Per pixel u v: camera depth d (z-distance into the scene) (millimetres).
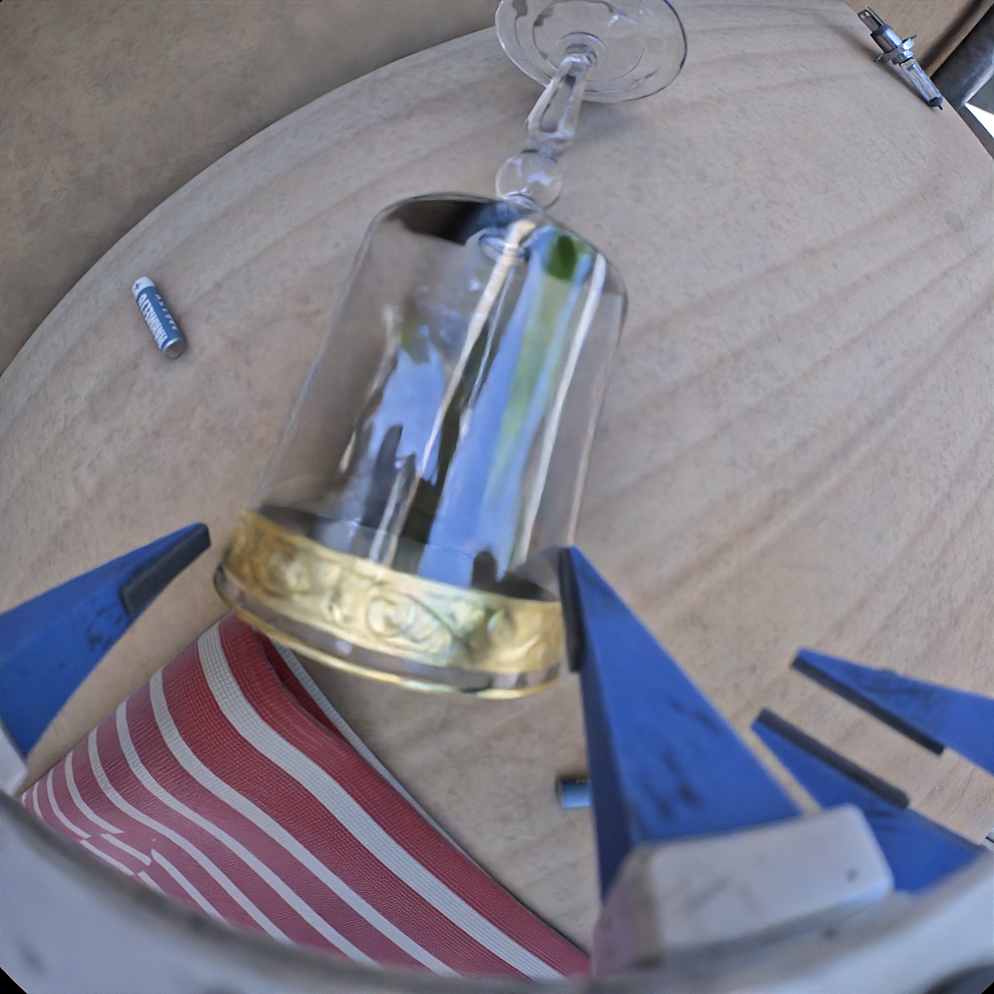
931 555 154
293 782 139
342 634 73
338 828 140
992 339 160
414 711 152
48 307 182
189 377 160
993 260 164
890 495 156
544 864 147
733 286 161
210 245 164
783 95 170
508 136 166
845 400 158
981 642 150
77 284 165
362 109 168
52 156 110
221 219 165
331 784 142
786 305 161
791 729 59
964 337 160
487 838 148
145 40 95
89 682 152
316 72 174
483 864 148
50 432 160
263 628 74
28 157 99
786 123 168
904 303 161
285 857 139
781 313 161
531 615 89
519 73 169
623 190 164
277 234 164
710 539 155
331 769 142
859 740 149
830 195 165
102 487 158
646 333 160
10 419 161
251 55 141
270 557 79
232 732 130
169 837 136
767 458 157
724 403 158
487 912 141
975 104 345
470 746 151
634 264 162
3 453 160
